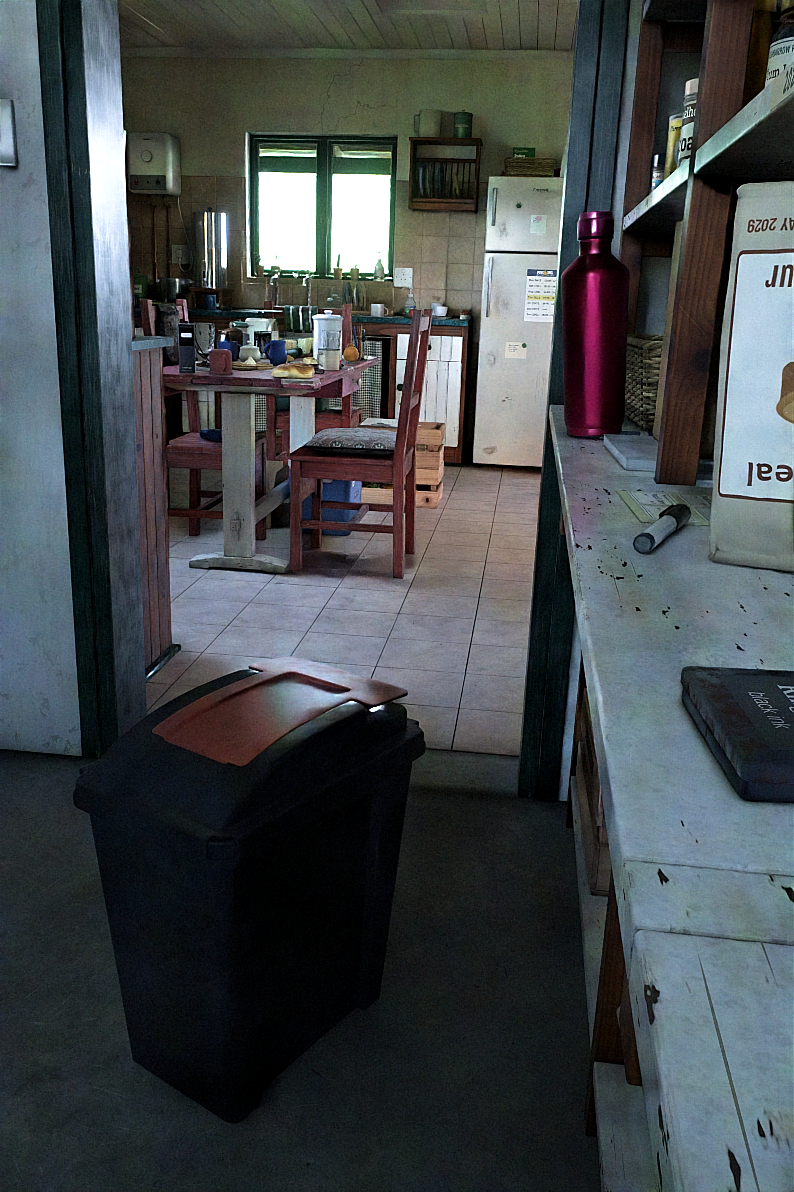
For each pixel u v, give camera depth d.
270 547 4.231
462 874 1.879
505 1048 1.446
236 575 3.797
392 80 6.369
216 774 1.193
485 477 6.083
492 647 3.113
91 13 1.882
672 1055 0.249
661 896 0.316
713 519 0.727
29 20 1.866
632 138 1.679
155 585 2.805
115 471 2.146
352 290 6.765
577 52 1.757
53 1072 1.372
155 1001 1.311
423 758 2.348
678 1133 0.225
